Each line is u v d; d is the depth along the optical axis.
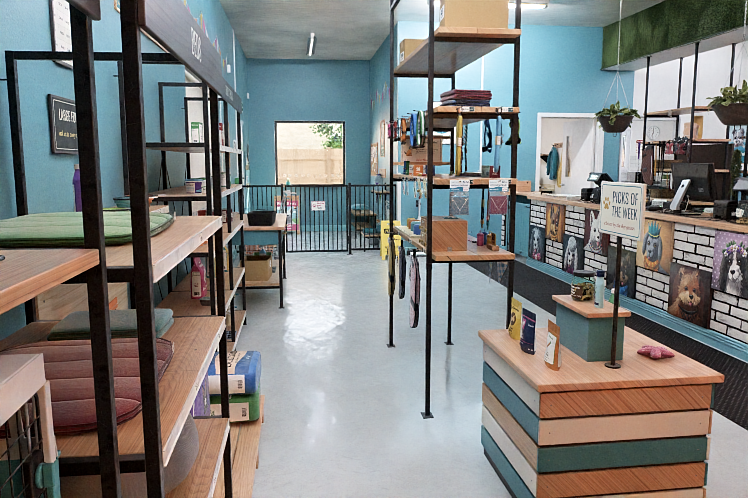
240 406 2.884
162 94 4.003
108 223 1.387
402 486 2.610
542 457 2.204
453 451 2.927
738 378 3.888
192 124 3.540
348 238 9.194
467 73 8.934
